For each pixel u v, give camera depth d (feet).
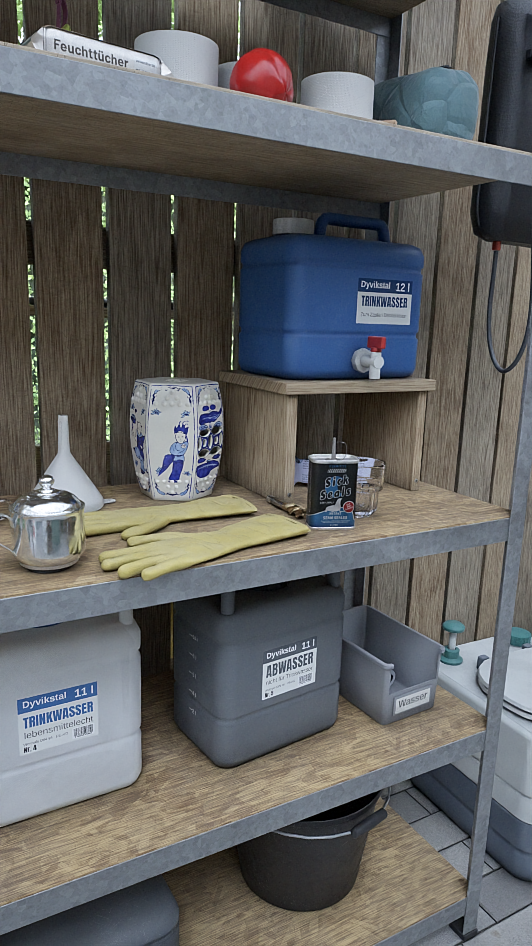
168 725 4.037
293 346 3.729
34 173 3.615
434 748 3.922
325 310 3.756
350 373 3.939
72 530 2.729
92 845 3.111
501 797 4.956
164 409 3.736
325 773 3.657
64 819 3.264
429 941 4.422
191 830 3.221
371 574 5.637
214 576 2.962
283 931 4.077
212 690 3.573
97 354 4.151
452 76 3.406
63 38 2.409
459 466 5.855
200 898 4.288
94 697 3.265
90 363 4.141
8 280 3.823
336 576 3.867
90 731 3.291
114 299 4.134
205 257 4.357
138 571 2.760
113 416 4.281
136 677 3.378
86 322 4.080
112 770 3.399
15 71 2.204
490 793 4.253
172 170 3.845
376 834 4.872
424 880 4.484
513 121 4.043
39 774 3.205
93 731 3.300
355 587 5.322
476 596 6.297
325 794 3.565
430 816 5.542
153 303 4.256
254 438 4.078
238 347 4.598
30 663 3.072
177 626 3.826
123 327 4.196
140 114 2.418
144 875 3.108
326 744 3.907
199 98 2.508
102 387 4.207
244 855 4.299
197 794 3.464
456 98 3.421
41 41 2.380
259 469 4.056
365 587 5.603
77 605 2.683
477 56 5.061
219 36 4.114
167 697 4.332
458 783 5.352
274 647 3.635
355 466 3.399
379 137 2.911
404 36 4.725
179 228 4.237
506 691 5.005
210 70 2.958
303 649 3.760
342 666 4.358
